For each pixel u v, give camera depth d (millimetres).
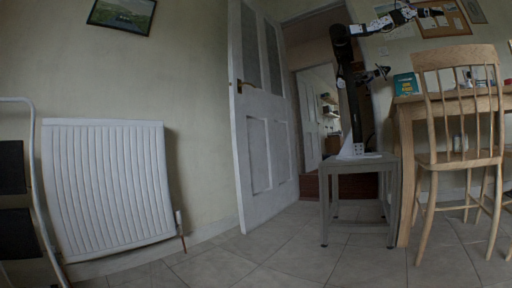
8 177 168
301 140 3388
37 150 344
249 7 1360
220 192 1182
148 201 702
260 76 1406
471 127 781
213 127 1189
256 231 1132
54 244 327
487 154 353
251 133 1249
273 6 1881
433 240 567
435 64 419
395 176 668
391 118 1157
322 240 836
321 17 2336
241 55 1202
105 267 495
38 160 345
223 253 857
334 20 2388
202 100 1129
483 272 194
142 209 671
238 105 1139
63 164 405
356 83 1120
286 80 1765
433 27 884
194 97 1079
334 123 5887
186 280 598
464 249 377
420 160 621
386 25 653
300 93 3453
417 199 746
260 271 689
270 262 758
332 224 835
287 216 1359
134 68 758
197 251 865
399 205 650
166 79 921
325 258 729
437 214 785
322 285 542
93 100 585
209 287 568
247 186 1140
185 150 1003
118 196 590
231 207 1245
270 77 1536
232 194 1268
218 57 1261
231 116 1119
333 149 4681
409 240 661
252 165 1227
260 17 1475
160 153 785
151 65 840
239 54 1184
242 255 836
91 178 504
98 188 522
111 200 560
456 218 634
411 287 365
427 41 954
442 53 390
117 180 598
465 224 532
